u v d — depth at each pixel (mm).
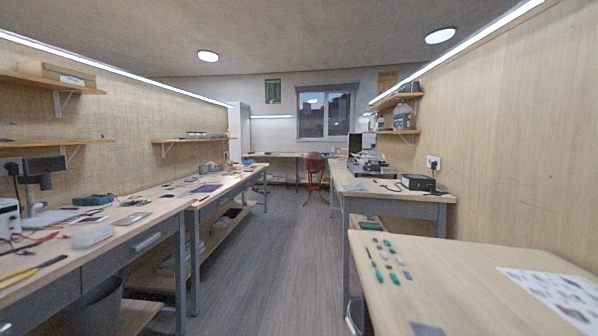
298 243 2281
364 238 787
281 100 4716
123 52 3726
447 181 1278
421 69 1344
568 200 696
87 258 732
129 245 913
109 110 1451
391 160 2217
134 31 2963
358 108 4435
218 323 1370
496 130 949
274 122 4792
